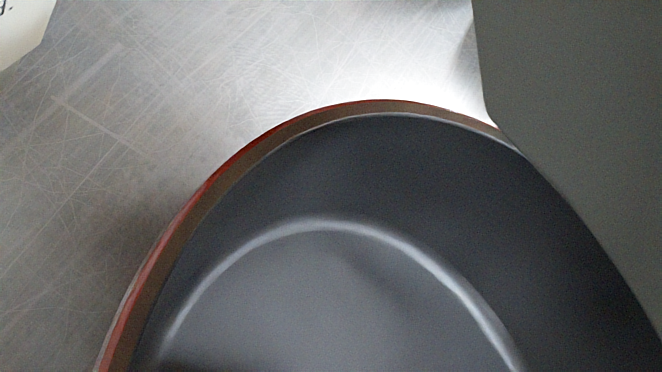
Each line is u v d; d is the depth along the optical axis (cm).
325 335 17.3
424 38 25.9
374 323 18.2
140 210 16.7
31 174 15.8
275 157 13.8
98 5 19.0
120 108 17.8
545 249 18.7
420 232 19.7
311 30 23.0
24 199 15.4
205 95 19.4
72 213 15.8
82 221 15.9
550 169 5.5
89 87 17.6
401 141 16.7
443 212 19.2
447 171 18.0
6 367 13.8
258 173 14.2
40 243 15.2
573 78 5.7
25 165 15.8
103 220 16.1
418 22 26.2
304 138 13.9
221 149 18.8
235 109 19.7
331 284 18.1
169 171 17.7
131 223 16.5
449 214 19.2
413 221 19.5
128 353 9.9
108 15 19.0
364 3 25.1
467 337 19.6
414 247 20.0
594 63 5.5
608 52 5.4
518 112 6.2
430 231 19.7
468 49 27.0
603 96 5.3
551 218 18.0
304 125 13.7
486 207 18.7
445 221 19.4
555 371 19.4
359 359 17.4
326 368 16.8
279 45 21.9
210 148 18.6
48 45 17.6
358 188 18.4
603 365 18.6
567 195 5.2
